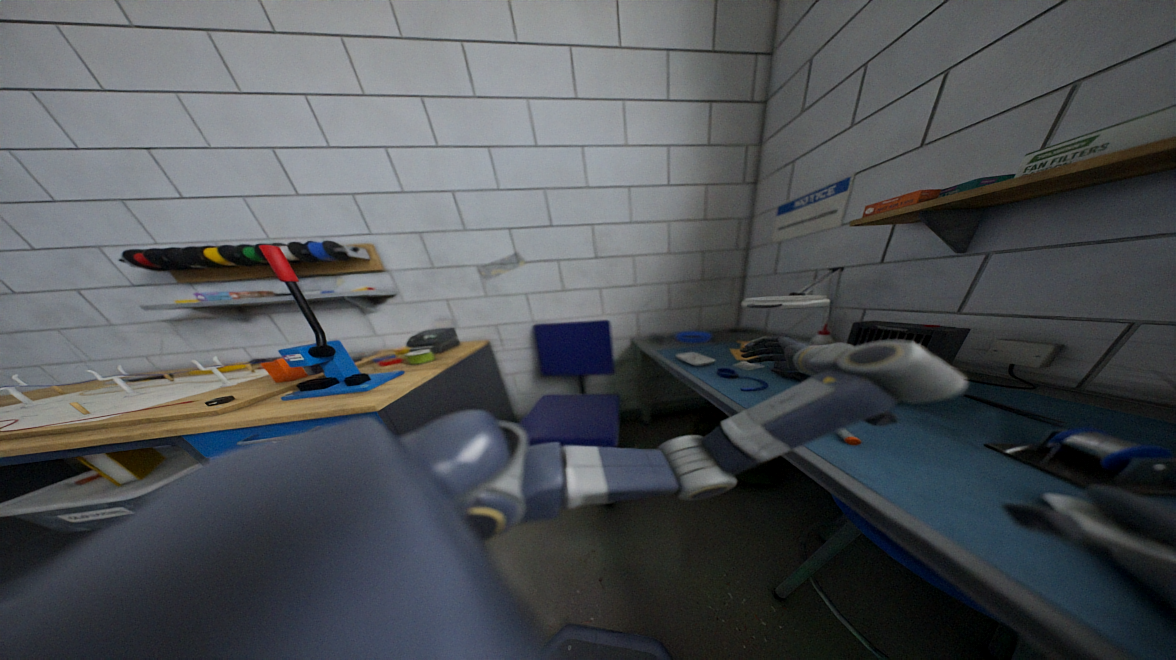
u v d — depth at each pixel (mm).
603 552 779
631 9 842
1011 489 280
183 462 927
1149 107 382
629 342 1359
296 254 867
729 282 1305
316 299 978
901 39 618
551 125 934
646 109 958
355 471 141
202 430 465
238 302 882
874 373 227
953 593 328
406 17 774
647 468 307
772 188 1048
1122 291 424
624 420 1559
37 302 916
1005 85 494
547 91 894
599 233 1112
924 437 376
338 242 980
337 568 88
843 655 531
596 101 926
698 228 1169
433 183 951
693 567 719
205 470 153
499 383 1257
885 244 719
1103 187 423
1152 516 206
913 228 657
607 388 1461
